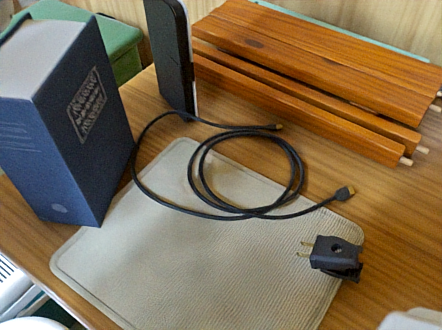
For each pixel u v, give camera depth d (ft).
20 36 1.170
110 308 1.230
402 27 2.052
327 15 2.256
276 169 1.592
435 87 1.693
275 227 1.411
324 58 1.834
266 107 1.792
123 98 1.867
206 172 1.570
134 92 1.894
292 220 1.429
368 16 2.120
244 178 1.551
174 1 1.367
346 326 1.203
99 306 1.234
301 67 1.774
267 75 1.817
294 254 1.344
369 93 1.661
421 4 1.926
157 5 1.424
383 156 1.570
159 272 1.304
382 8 2.049
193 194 1.503
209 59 1.946
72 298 1.260
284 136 1.708
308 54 1.851
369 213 1.459
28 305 2.873
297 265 1.319
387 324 0.508
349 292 1.270
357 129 1.596
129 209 1.461
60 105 1.081
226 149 1.661
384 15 2.066
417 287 1.280
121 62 2.793
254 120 1.770
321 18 2.291
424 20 1.966
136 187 1.525
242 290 1.265
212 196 1.476
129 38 2.785
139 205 1.472
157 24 1.509
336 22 2.252
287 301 1.242
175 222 1.425
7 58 1.097
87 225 1.405
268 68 2.009
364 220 1.440
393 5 2.006
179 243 1.372
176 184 1.533
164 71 1.687
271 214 1.446
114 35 2.797
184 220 1.430
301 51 1.867
